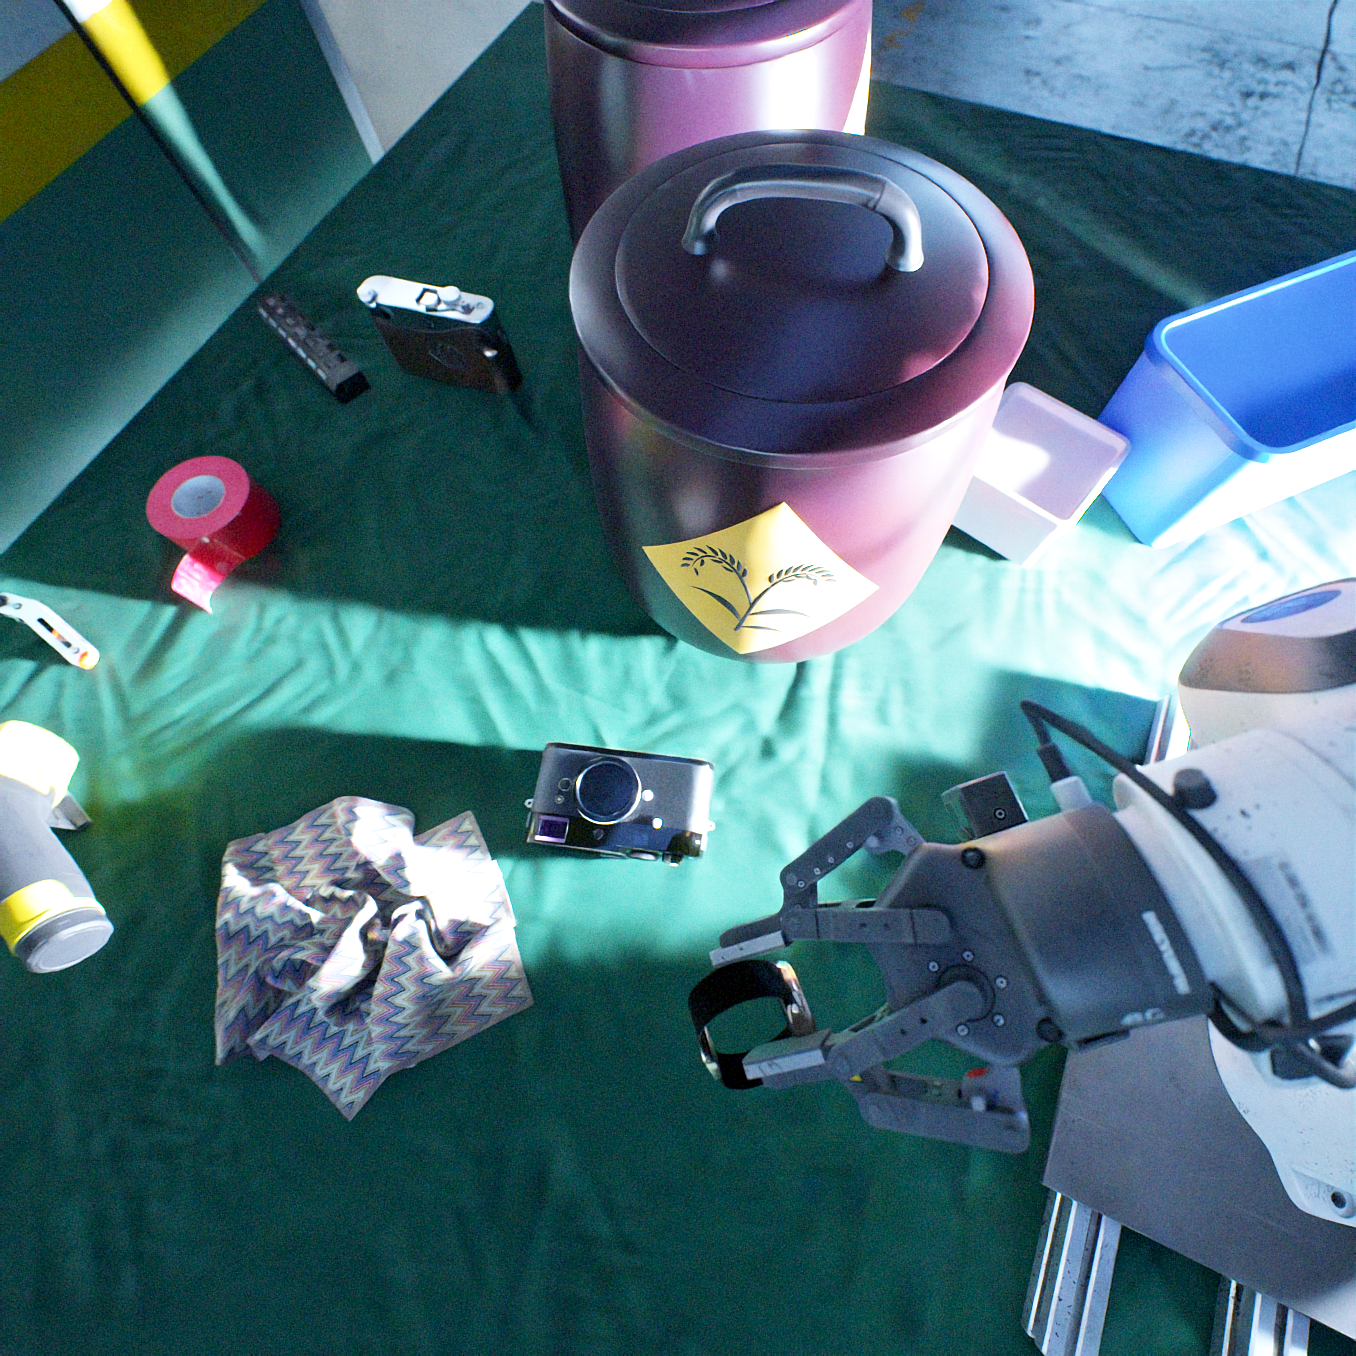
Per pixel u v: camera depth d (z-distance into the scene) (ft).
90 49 1.825
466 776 1.674
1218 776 0.643
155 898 1.582
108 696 1.776
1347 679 0.692
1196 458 1.585
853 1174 1.352
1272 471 1.557
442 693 1.758
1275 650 0.771
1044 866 0.691
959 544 1.890
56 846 1.293
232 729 1.734
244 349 2.229
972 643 1.777
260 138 2.309
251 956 1.513
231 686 1.779
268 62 2.242
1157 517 1.761
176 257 2.210
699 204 0.995
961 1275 1.289
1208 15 7.685
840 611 1.366
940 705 1.715
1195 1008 0.637
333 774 1.684
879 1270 1.294
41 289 1.922
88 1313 1.297
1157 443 1.670
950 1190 1.339
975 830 0.963
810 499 1.040
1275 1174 1.239
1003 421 1.778
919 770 1.654
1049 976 0.654
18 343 1.920
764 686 1.745
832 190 0.943
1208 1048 1.316
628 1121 1.394
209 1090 1.432
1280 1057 0.689
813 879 0.852
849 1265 1.298
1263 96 7.115
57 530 1.976
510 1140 1.387
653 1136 1.384
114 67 1.885
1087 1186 1.238
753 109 1.426
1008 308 1.027
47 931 1.154
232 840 1.628
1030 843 0.725
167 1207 1.357
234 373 2.190
